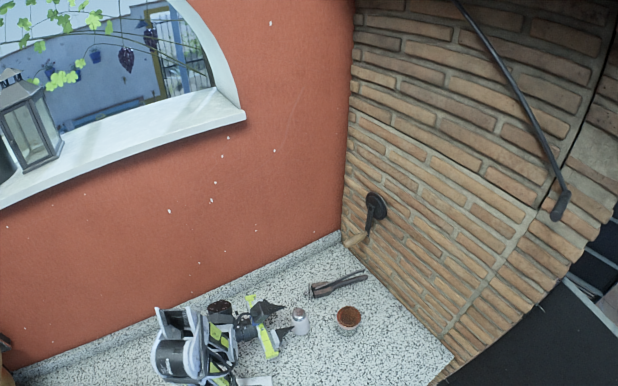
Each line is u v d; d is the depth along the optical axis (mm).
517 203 419
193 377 316
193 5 390
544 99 320
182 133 491
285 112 635
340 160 841
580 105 279
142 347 663
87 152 424
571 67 266
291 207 823
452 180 534
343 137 795
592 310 399
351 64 667
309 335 754
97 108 3365
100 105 3375
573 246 340
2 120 294
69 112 3086
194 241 670
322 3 527
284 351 709
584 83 259
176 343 325
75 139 478
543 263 395
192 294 763
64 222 424
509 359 641
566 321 462
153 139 460
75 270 483
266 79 560
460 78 433
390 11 500
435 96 492
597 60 235
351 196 896
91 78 3083
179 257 665
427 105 524
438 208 588
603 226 1024
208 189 619
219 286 818
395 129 625
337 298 860
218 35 449
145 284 635
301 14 517
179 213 601
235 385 470
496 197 451
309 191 833
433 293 693
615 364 330
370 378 646
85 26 2627
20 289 394
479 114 426
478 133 448
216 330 447
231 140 590
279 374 653
